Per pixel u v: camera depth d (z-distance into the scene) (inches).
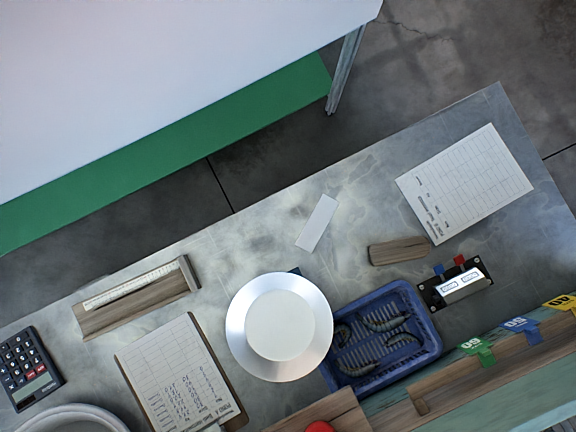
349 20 45.86
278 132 83.17
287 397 49.12
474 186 50.14
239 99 74.31
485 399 36.66
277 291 40.67
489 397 36.68
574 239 49.97
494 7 84.28
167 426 48.72
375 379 48.06
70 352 49.34
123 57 32.83
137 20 29.74
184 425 48.72
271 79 74.48
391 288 47.73
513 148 50.45
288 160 82.92
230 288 49.67
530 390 35.07
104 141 44.68
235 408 48.80
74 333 49.43
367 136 83.15
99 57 31.54
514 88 83.58
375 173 50.31
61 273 81.89
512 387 36.57
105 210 82.44
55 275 81.87
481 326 49.51
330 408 37.47
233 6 33.42
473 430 33.46
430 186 50.13
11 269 81.92
